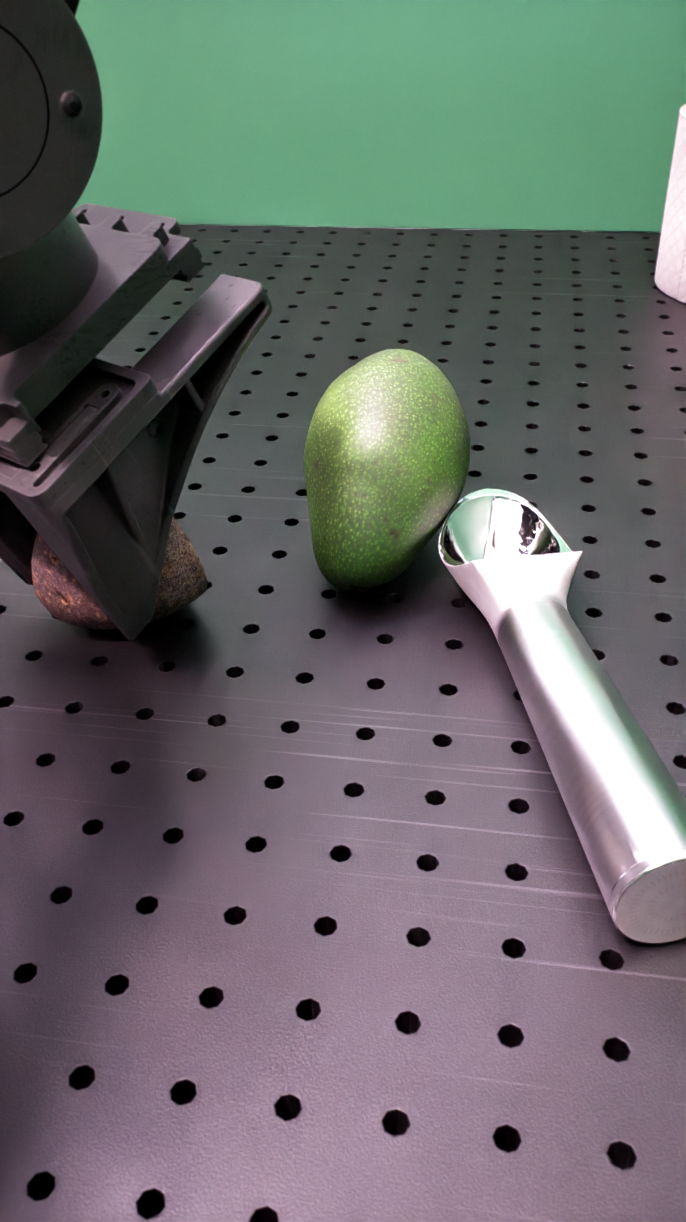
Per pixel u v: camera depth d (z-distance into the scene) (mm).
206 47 722
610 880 262
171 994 265
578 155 725
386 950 274
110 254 313
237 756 334
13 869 299
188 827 310
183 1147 234
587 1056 248
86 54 206
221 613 396
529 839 302
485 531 411
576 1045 251
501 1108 239
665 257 642
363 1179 227
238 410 536
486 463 483
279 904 287
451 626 385
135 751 337
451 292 664
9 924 284
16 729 347
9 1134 238
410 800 316
